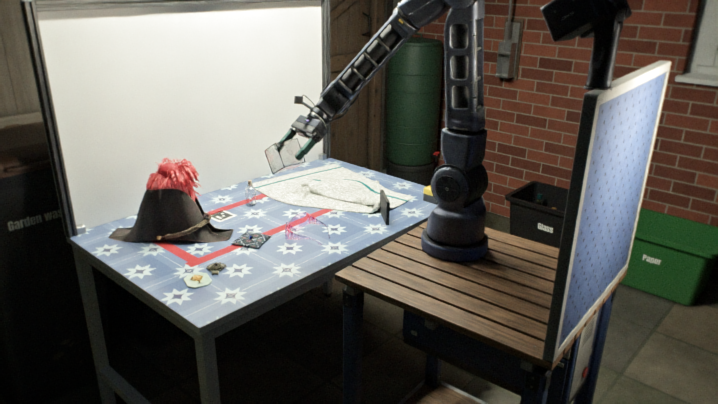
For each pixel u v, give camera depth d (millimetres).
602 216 1289
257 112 2473
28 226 2042
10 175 1921
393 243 1791
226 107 2349
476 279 1589
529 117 3804
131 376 2480
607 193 1274
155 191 1899
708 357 2648
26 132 2177
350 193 2367
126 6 1915
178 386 2425
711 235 3181
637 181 1488
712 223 3239
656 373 2538
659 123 3283
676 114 3212
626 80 1178
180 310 1570
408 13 1544
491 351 1720
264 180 2524
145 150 2134
